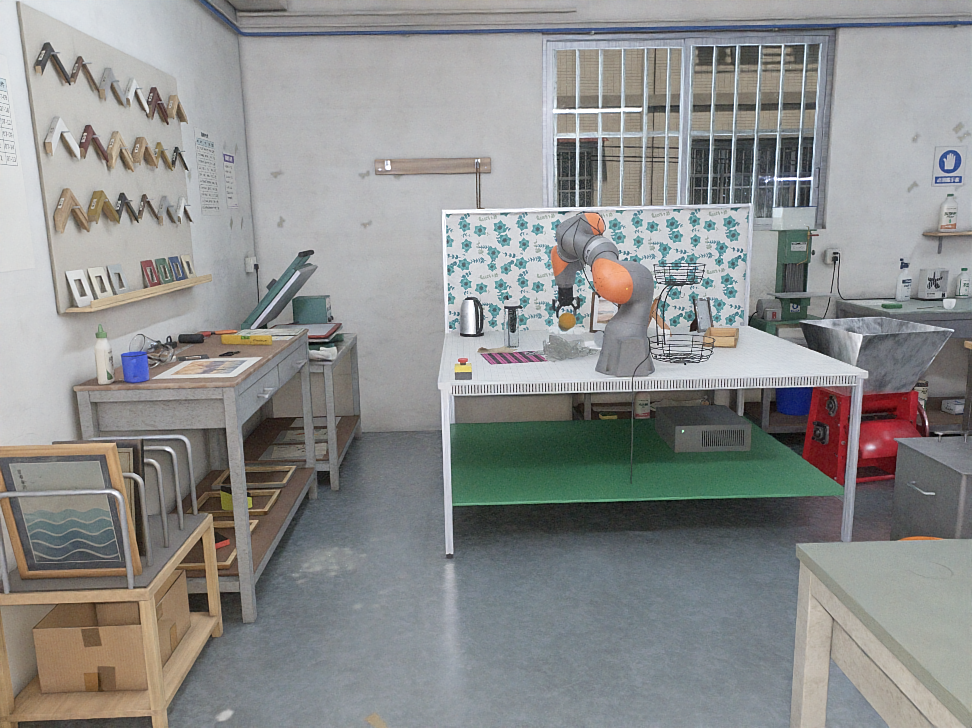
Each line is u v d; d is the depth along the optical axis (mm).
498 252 4143
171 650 2309
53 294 2380
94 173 2643
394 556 3131
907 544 1183
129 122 2935
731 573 2926
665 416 3835
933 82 4641
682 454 3650
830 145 4711
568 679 2281
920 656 888
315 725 2098
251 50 4491
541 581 2892
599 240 3143
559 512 3557
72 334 2489
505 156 4650
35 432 2261
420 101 4574
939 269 4693
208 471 3761
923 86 4644
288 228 4695
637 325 2994
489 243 4133
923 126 4689
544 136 4682
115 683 2136
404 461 4348
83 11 2623
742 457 3588
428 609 2703
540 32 4518
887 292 4883
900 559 1133
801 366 3108
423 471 4170
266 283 4756
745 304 4215
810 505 3583
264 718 2133
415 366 4886
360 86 4547
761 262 4822
